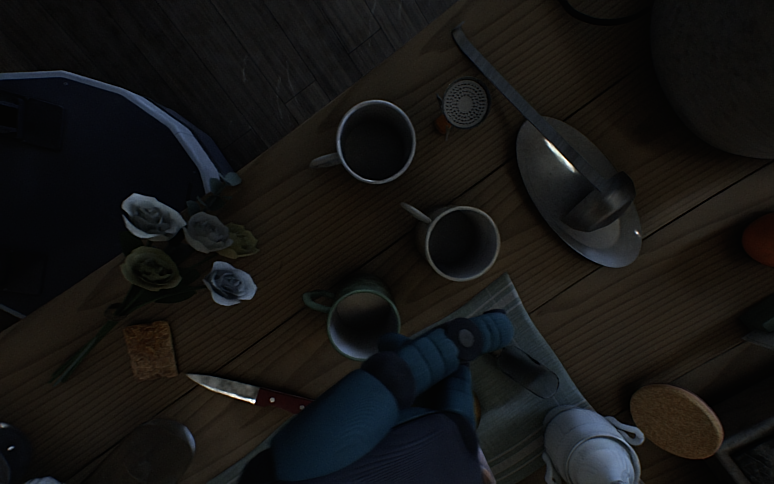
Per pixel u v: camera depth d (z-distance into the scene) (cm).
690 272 51.3
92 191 93.5
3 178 92.4
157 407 50.4
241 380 50.5
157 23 111.8
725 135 44.0
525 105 43.4
